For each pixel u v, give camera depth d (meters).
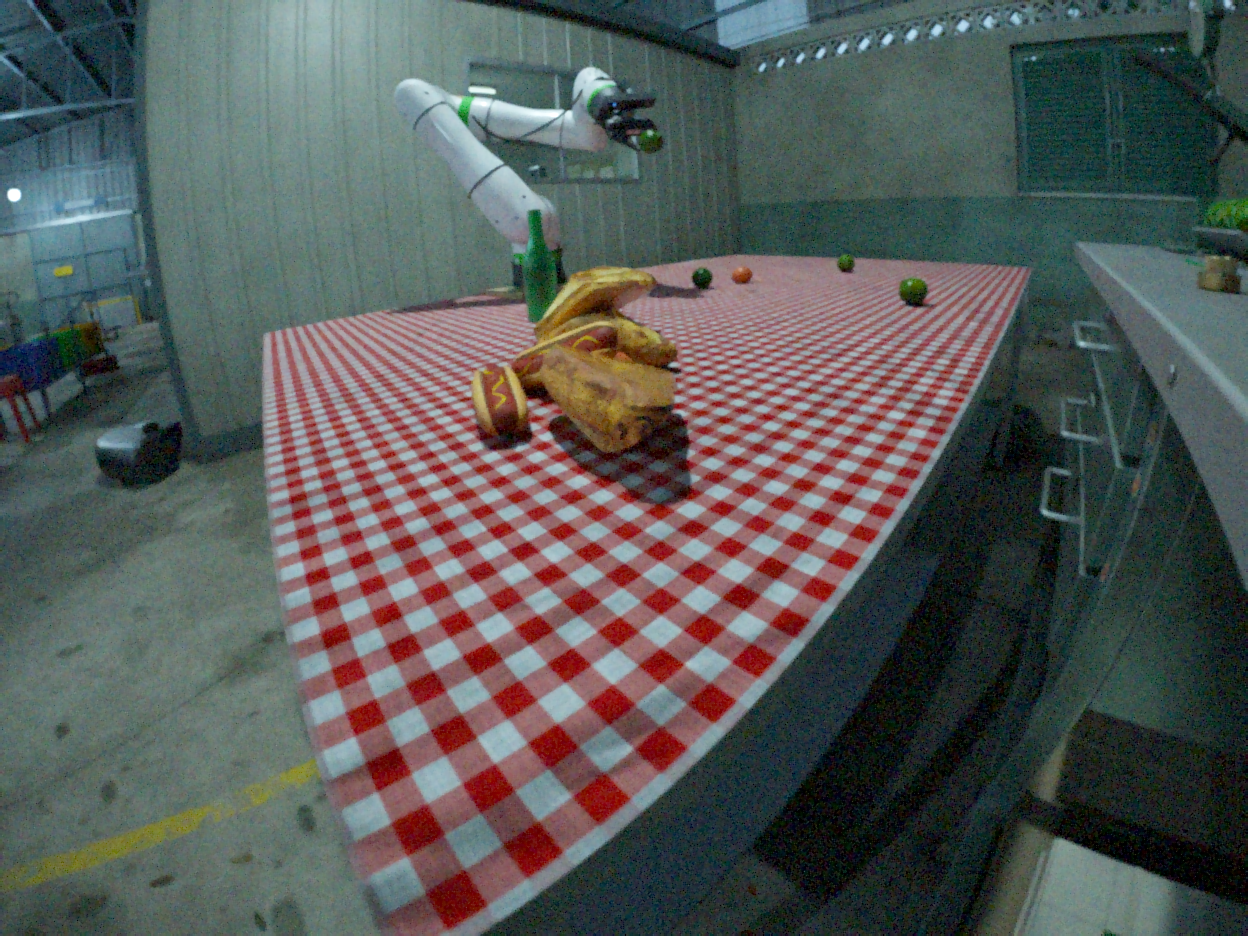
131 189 7.615
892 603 0.702
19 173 5.596
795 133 3.823
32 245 6.030
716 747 0.125
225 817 0.427
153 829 0.353
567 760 0.120
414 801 0.100
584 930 0.272
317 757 0.109
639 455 0.338
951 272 1.220
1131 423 0.277
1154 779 0.266
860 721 0.665
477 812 0.099
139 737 0.509
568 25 2.877
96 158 6.910
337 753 0.112
